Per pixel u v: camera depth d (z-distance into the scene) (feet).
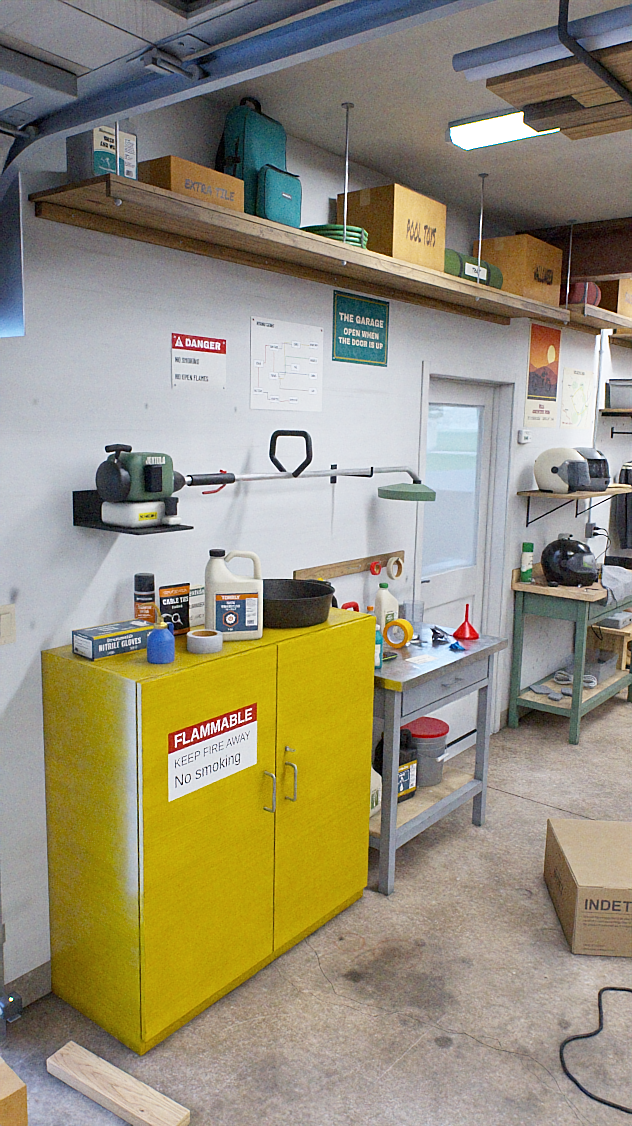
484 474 15.748
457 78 8.375
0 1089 6.507
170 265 8.932
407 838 10.955
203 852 8.177
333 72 8.300
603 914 9.524
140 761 7.440
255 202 8.820
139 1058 7.906
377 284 11.650
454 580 15.316
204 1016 8.483
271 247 9.349
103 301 8.330
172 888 7.900
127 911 7.799
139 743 7.420
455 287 11.249
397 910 10.414
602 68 5.511
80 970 8.408
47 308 7.857
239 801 8.508
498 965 9.393
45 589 8.190
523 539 16.585
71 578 8.410
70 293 8.029
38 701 8.274
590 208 13.179
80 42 4.858
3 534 7.771
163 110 8.631
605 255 14.145
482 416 15.508
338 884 10.102
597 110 6.321
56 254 7.866
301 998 8.781
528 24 7.222
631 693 18.553
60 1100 7.398
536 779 14.396
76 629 8.156
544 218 13.872
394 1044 8.159
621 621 19.039
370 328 11.825
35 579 8.090
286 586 10.399
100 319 8.326
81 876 8.212
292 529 11.010
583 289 15.381
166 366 9.048
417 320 12.747
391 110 9.267
